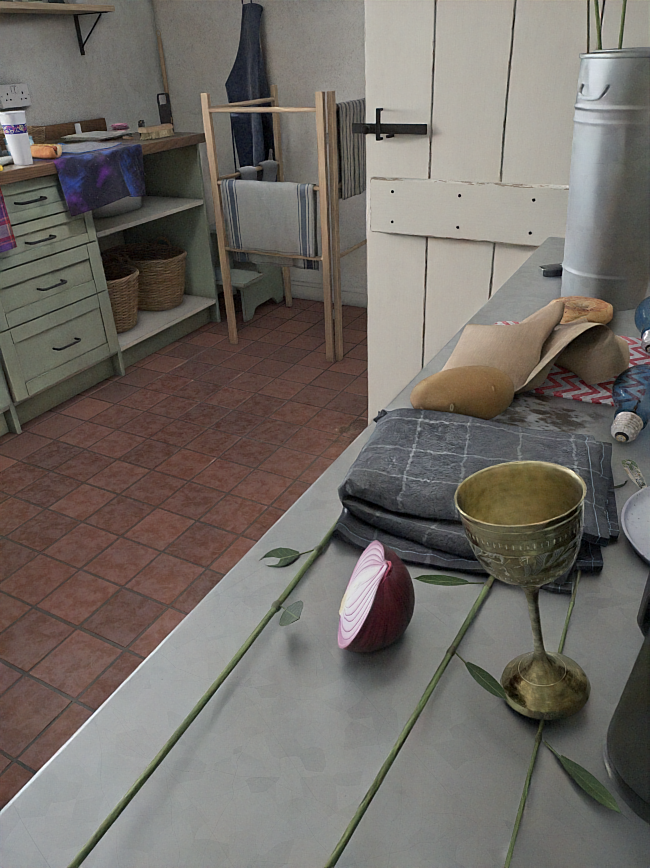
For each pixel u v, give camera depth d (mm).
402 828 352
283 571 529
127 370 3025
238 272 3558
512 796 364
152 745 400
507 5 1323
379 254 1711
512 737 395
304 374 2906
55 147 2397
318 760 387
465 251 1594
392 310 1767
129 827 358
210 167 2843
